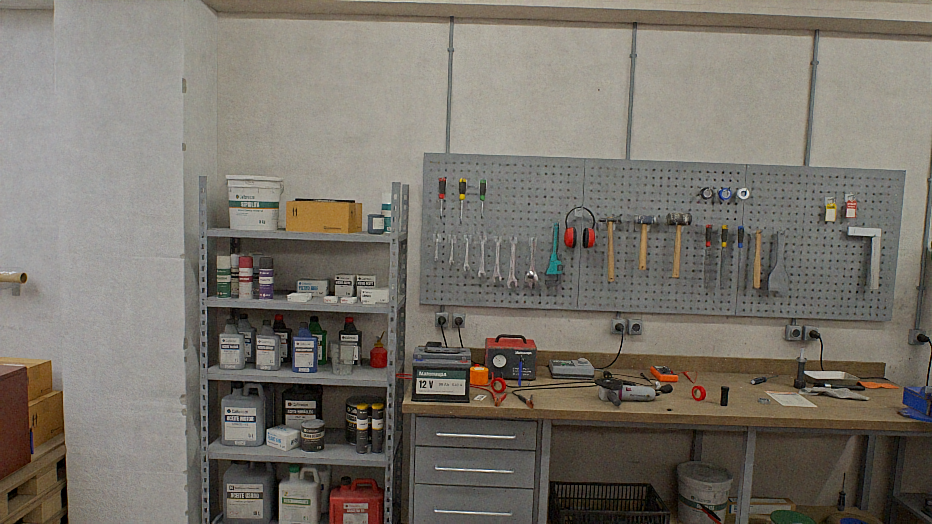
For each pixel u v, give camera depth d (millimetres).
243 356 2991
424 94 3168
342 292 3109
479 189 3160
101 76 2828
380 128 3189
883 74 3108
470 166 3150
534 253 3145
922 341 3156
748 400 2772
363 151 3202
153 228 2889
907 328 3226
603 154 3177
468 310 3267
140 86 2829
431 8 2993
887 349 3239
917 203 3164
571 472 3338
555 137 3174
